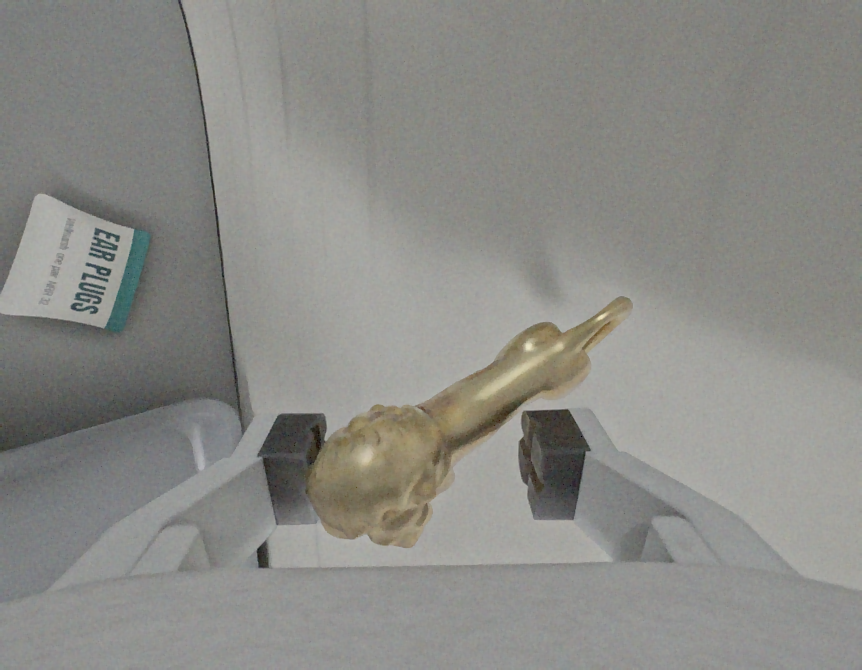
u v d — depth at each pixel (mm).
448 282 182
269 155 244
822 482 120
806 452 120
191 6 260
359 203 206
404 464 73
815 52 108
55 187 232
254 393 310
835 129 107
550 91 141
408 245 192
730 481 131
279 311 269
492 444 184
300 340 261
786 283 114
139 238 252
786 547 127
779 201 112
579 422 92
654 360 137
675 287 130
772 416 122
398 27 173
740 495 130
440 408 93
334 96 203
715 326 125
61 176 233
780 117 111
